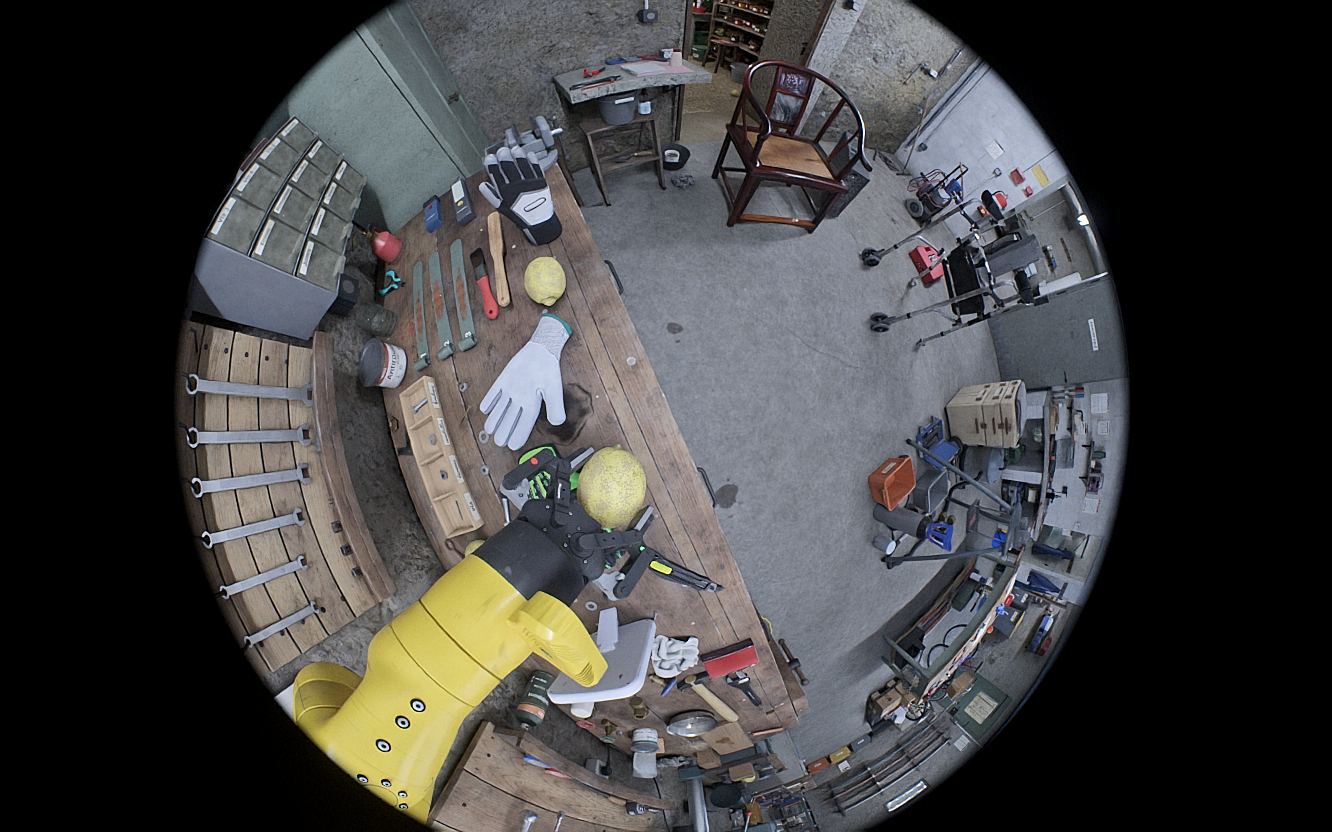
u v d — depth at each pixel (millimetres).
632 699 424
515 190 319
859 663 1245
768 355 1357
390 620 238
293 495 141
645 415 464
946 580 1270
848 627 1274
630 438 463
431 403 434
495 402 450
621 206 1396
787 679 531
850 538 1311
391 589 219
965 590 1026
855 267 1386
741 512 1322
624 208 1395
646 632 382
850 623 1276
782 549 1312
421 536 442
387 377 412
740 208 1211
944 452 1198
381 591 199
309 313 197
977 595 1229
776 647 706
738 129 923
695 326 1362
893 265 1392
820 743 1145
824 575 1301
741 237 1387
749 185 1022
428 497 456
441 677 57
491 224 445
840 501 1322
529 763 175
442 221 484
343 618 129
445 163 419
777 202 1403
